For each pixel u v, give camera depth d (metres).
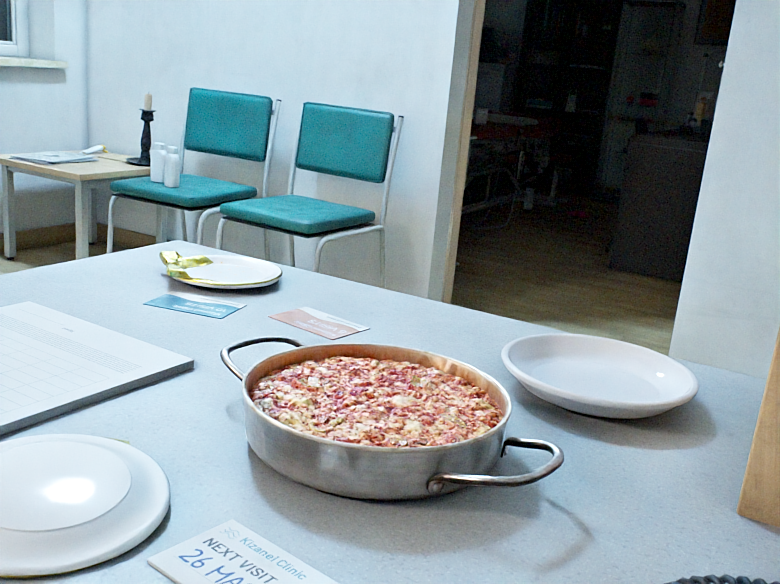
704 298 2.765
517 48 7.508
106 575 0.402
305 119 3.247
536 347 0.742
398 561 0.435
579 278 4.273
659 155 4.298
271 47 3.405
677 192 4.290
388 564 0.432
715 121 2.643
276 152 3.495
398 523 0.471
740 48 2.568
